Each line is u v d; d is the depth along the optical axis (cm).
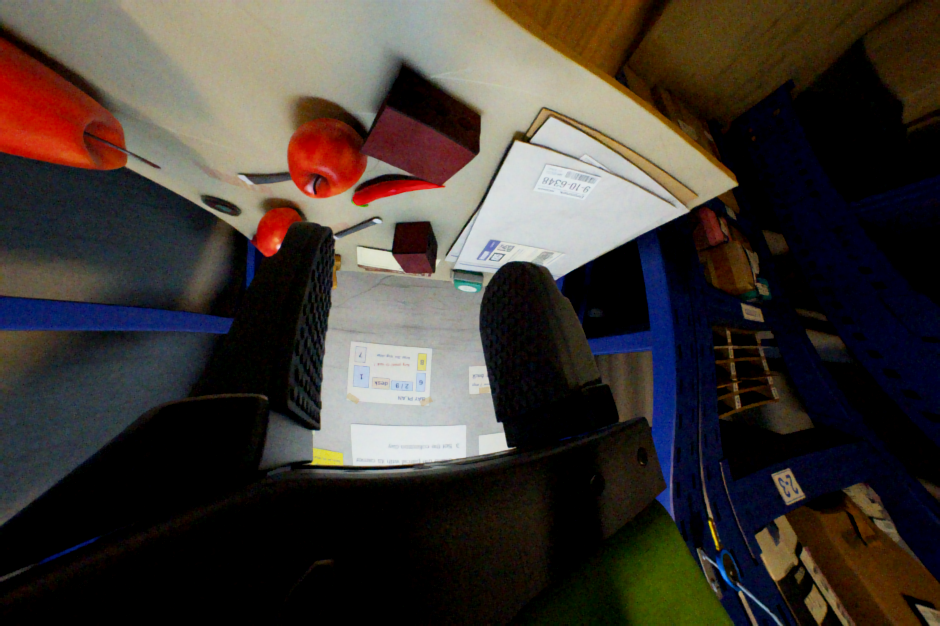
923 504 48.0
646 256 33.6
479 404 64.7
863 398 73.3
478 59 11.6
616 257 96.2
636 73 64.7
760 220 93.2
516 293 8.0
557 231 32.4
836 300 57.4
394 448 54.6
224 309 44.7
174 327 23.9
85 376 37.5
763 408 88.2
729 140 85.3
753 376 50.5
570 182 22.3
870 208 56.7
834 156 78.7
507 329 8.2
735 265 47.6
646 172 20.4
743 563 25.5
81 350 38.0
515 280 8.0
